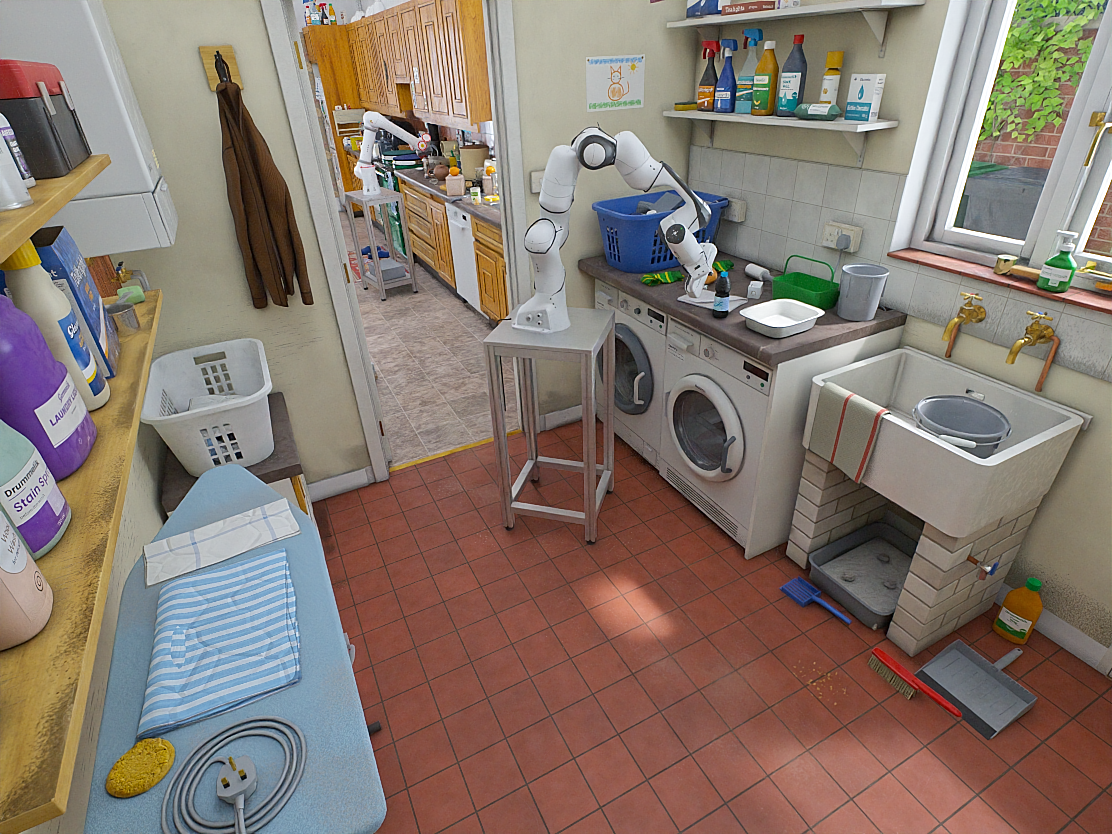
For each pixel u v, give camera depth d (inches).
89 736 43.02
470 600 90.13
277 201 83.05
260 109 83.02
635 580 92.22
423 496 112.44
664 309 94.76
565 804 64.87
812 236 96.87
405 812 64.84
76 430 32.90
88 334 40.80
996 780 65.17
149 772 34.52
